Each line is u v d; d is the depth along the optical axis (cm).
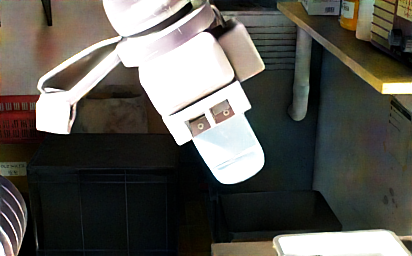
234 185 231.7
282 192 213.2
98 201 248.1
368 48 129.7
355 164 193.3
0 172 311.3
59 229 252.6
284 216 216.3
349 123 198.3
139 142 268.8
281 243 102.6
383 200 170.3
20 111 330.7
